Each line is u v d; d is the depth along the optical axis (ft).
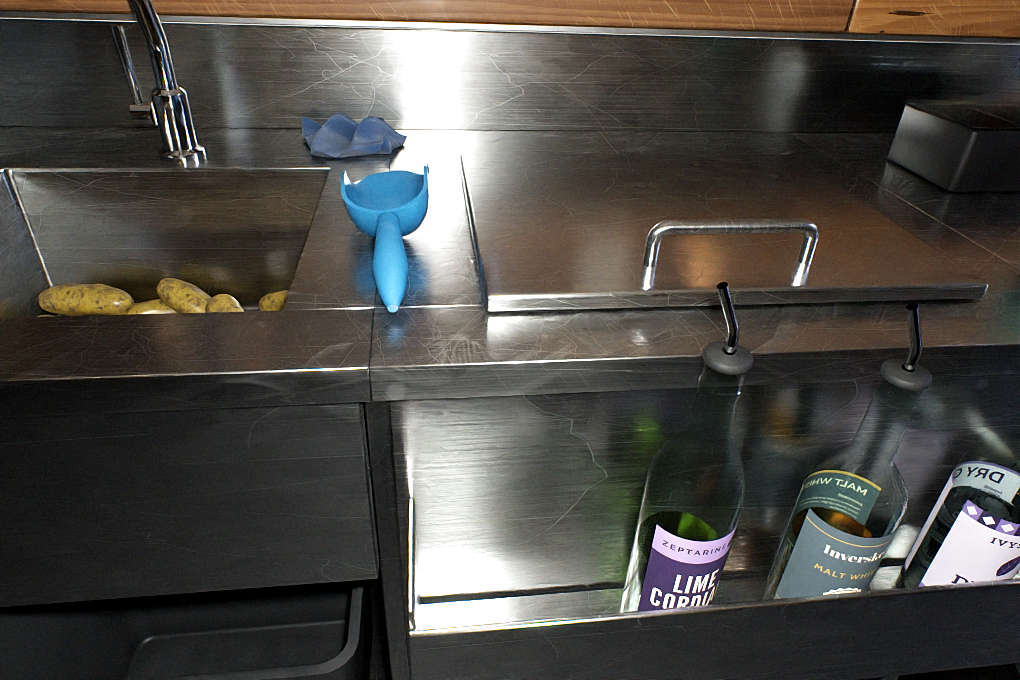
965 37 2.985
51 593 1.807
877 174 2.827
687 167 2.611
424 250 2.011
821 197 2.380
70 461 1.580
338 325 1.630
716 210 2.230
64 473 1.597
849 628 1.715
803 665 1.786
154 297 2.814
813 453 1.882
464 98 3.071
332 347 1.548
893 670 1.860
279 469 1.672
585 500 1.870
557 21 2.705
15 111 2.870
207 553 1.799
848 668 1.824
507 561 1.969
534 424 1.696
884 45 3.178
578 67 3.059
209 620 3.540
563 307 1.712
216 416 1.562
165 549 1.772
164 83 2.483
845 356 1.642
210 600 3.465
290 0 2.548
